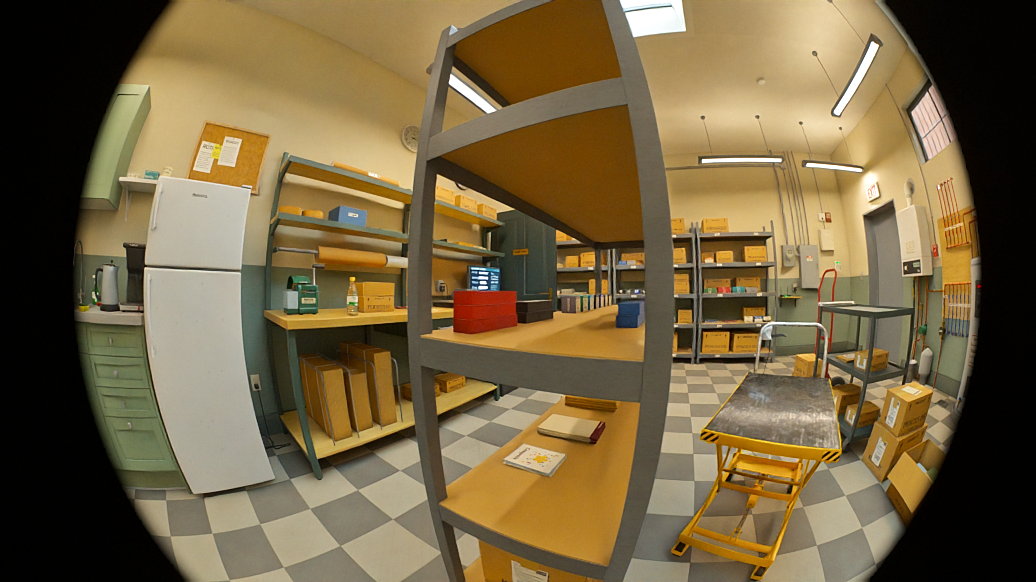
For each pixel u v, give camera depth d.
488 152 0.587
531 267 3.465
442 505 0.487
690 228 3.873
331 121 1.731
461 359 0.453
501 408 2.378
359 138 2.007
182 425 0.420
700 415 1.898
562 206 1.005
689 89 2.374
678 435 1.651
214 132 0.846
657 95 2.618
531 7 0.415
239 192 0.802
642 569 0.604
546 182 0.773
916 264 0.727
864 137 1.407
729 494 0.896
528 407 2.408
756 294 3.044
